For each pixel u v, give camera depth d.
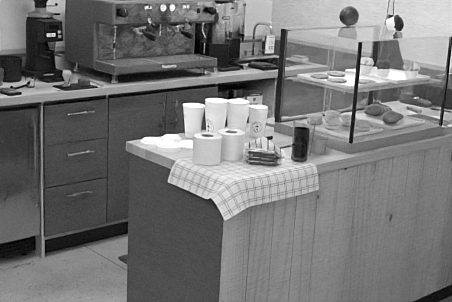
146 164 3.170
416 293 3.859
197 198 2.958
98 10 4.407
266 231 3.011
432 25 4.913
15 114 4.048
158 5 4.501
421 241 3.779
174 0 4.589
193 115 3.329
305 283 3.246
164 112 4.621
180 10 4.615
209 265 2.958
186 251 3.051
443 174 3.775
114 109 4.432
